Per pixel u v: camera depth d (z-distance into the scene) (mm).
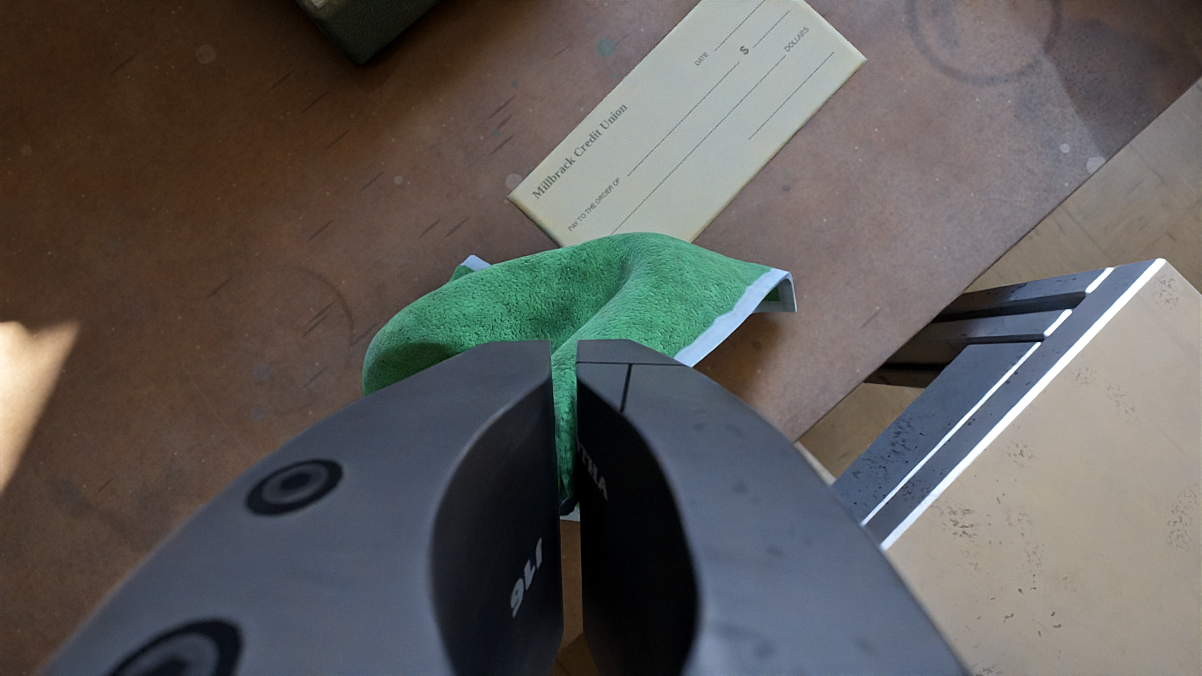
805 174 192
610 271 161
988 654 152
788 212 191
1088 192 1074
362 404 62
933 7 196
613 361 80
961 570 153
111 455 185
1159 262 159
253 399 186
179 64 192
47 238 188
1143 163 1078
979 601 153
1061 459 155
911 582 153
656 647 57
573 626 183
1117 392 156
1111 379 156
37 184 189
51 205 189
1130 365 157
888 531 157
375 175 191
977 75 195
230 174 190
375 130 191
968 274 191
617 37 194
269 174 190
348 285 188
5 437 185
